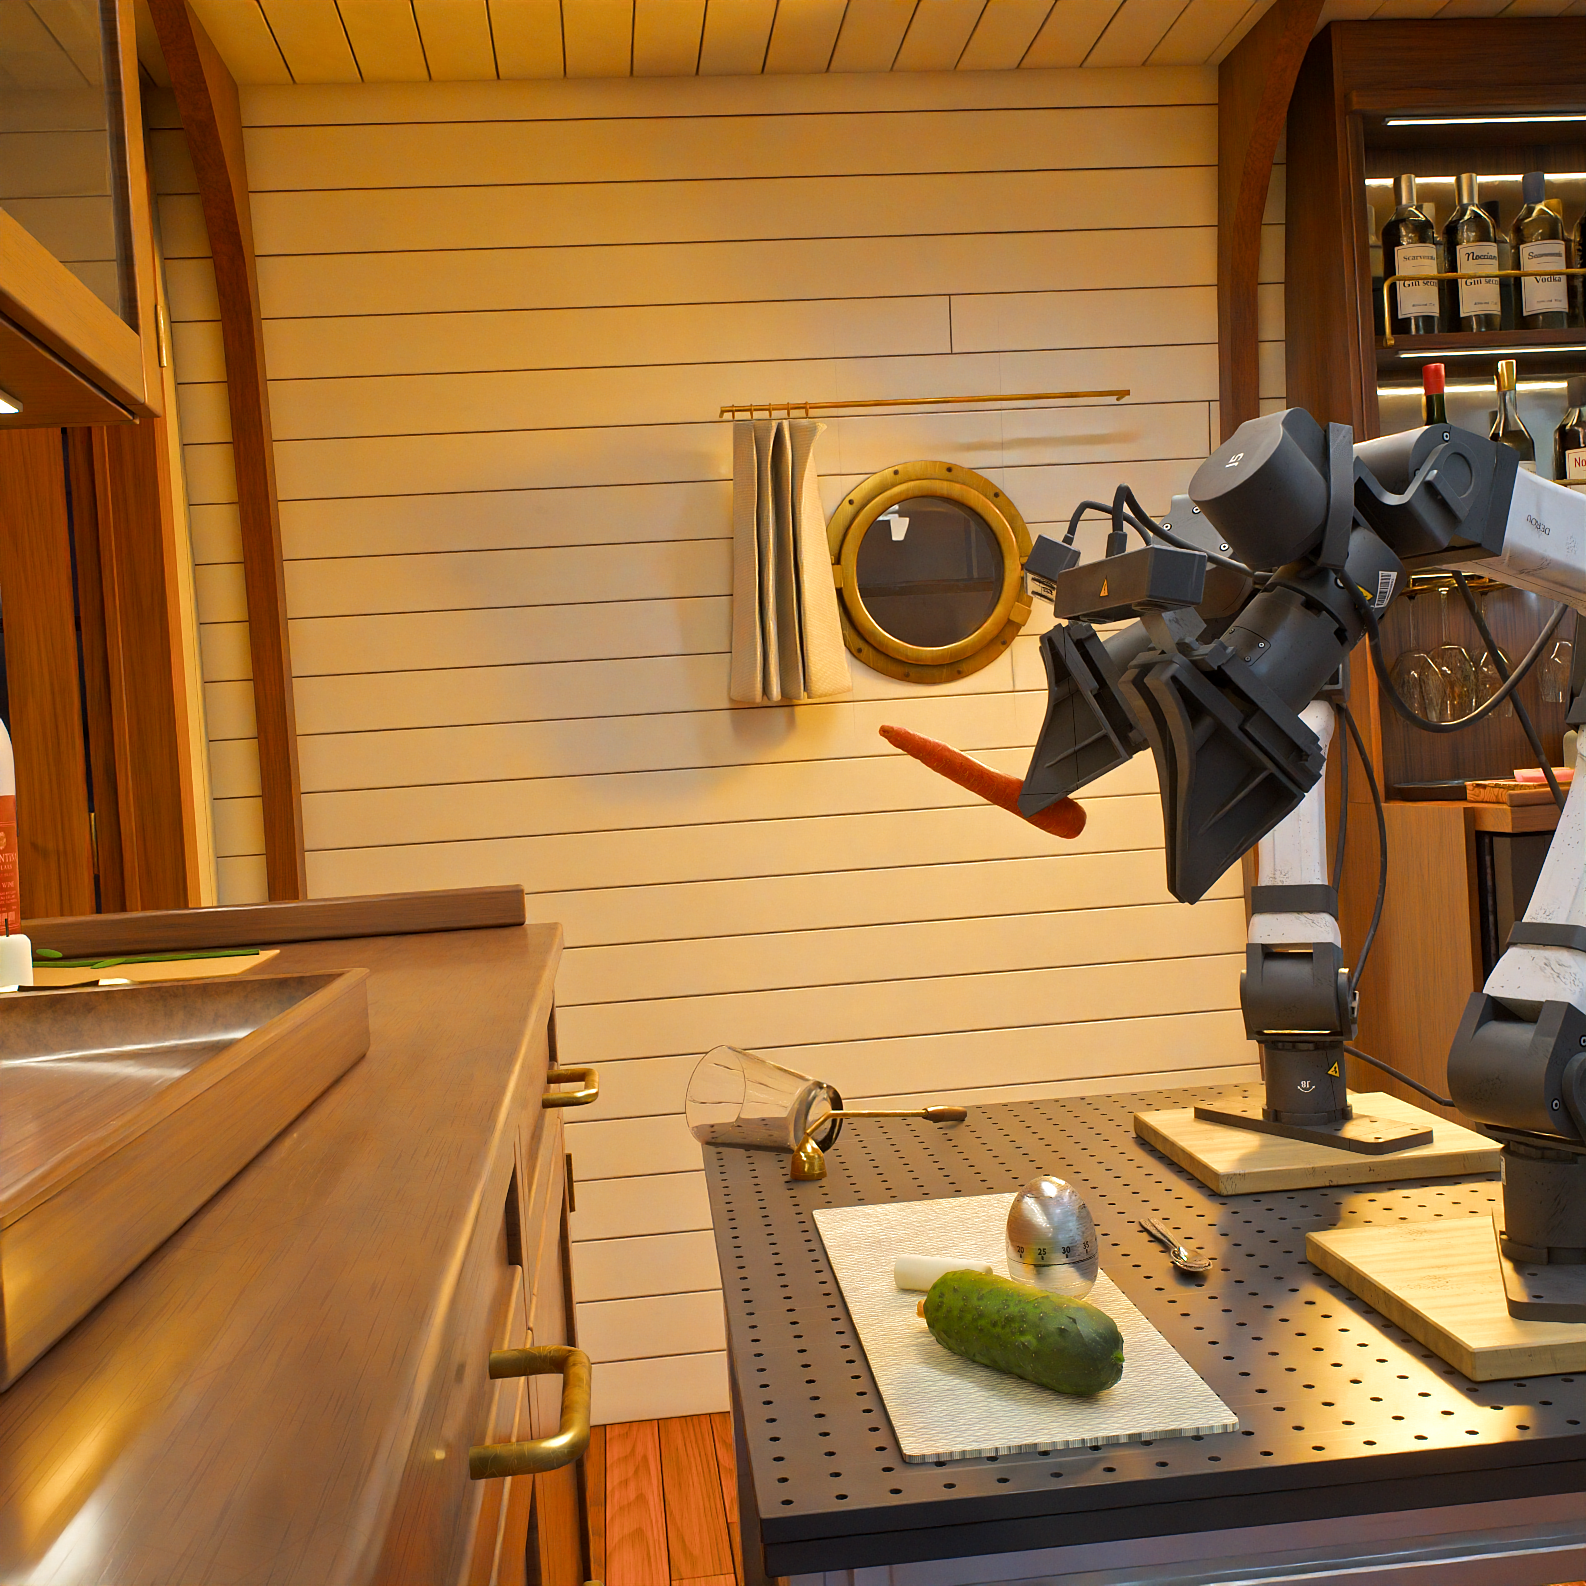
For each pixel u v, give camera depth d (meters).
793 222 2.815
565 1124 2.831
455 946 1.318
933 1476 0.808
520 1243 0.845
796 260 2.827
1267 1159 1.292
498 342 2.794
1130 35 2.703
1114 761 1.141
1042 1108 1.613
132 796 2.534
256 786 2.809
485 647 2.839
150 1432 0.340
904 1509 0.781
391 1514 0.306
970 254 2.858
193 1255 0.471
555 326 2.801
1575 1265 0.967
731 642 2.884
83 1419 0.350
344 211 2.729
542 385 2.810
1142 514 0.942
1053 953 2.942
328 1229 0.489
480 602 2.835
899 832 2.920
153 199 2.668
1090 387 2.915
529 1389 0.829
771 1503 0.790
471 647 2.837
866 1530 0.780
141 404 1.380
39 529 2.474
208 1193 0.524
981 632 2.901
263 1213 0.513
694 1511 2.424
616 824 2.870
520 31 2.547
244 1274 0.449
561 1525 1.153
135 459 2.529
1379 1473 0.800
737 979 2.883
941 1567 0.794
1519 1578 0.819
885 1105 2.888
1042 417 2.912
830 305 2.847
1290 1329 0.975
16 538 2.469
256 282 2.728
